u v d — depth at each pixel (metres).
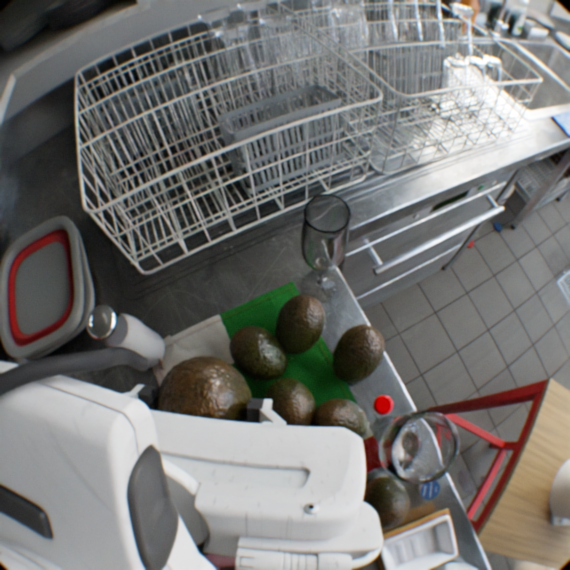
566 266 1.532
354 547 0.107
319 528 0.111
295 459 0.150
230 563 0.415
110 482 0.052
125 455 0.057
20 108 0.656
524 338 1.404
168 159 0.695
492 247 1.591
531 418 0.553
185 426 0.171
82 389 0.065
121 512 0.052
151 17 0.650
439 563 0.357
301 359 0.541
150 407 0.222
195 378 0.215
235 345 0.490
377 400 0.506
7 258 0.590
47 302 0.568
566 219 1.648
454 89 0.485
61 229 0.625
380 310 1.499
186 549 0.074
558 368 1.328
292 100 0.589
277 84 0.557
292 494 0.125
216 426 0.174
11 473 0.052
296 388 0.459
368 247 0.814
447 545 0.376
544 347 1.376
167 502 0.072
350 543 0.110
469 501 1.147
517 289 1.499
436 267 1.362
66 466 0.052
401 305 1.503
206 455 0.149
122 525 0.051
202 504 0.116
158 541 0.062
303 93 0.585
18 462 0.052
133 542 0.052
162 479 0.072
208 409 0.207
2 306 0.547
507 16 0.888
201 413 0.205
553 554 0.393
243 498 0.121
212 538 0.116
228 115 0.562
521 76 1.046
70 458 0.053
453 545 0.367
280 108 0.542
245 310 0.575
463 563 0.370
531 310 1.453
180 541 0.073
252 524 0.112
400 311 1.493
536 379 1.323
